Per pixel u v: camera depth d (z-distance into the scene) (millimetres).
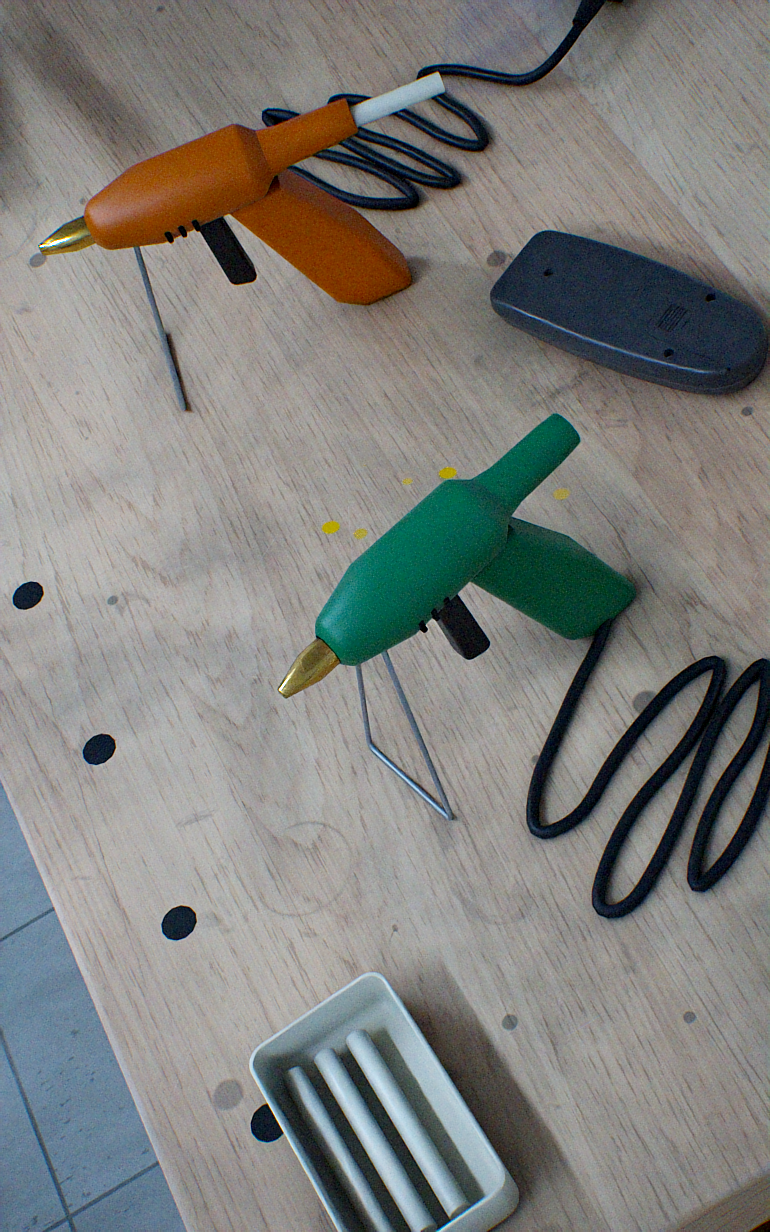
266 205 1247
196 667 1226
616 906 1069
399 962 1094
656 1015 1041
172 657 1234
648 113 1343
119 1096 2139
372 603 1034
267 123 1429
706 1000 1038
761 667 1115
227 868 1152
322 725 1181
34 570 1297
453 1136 1037
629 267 1251
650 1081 1025
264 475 1284
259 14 1494
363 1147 1048
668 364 1209
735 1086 1013
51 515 1316
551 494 1216
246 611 1236
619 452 1218
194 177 1220
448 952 1089
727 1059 1020
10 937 2270
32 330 1402
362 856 1132
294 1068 1065
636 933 1065
